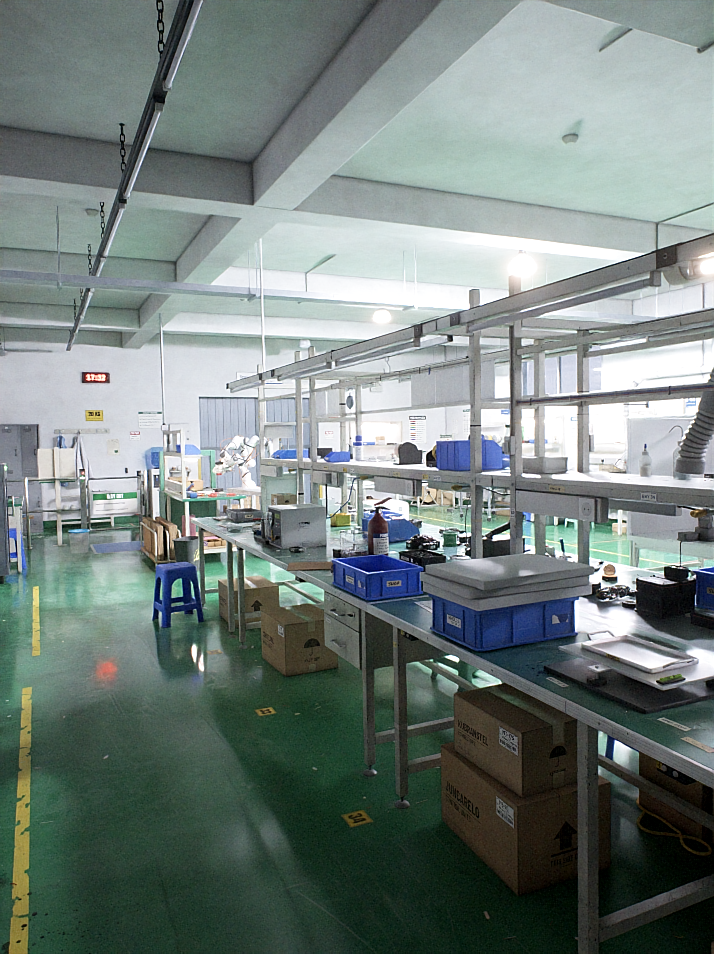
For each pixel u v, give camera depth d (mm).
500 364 4207
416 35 2929
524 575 2246
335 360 4017
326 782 3036
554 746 2340
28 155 4416
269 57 3624
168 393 12937
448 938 2081
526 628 2293
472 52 3613
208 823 2729
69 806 2877
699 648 2224
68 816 2800
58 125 4355
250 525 5557
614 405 10921
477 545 3273
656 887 2295
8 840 2639
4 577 7821
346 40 3482
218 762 3243
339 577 3218
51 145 4468
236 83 3882
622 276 2037
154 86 3071
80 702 4023
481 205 5814
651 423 5201
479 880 2349
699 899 2021
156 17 3263
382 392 14749
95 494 10241
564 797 2315
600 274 2115
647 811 2736
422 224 5594
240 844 2584
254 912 2212
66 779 3108
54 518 12225
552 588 2306
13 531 8311
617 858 2455
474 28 2887
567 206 6102
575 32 3450
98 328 10327
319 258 7712
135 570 8092
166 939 2099
